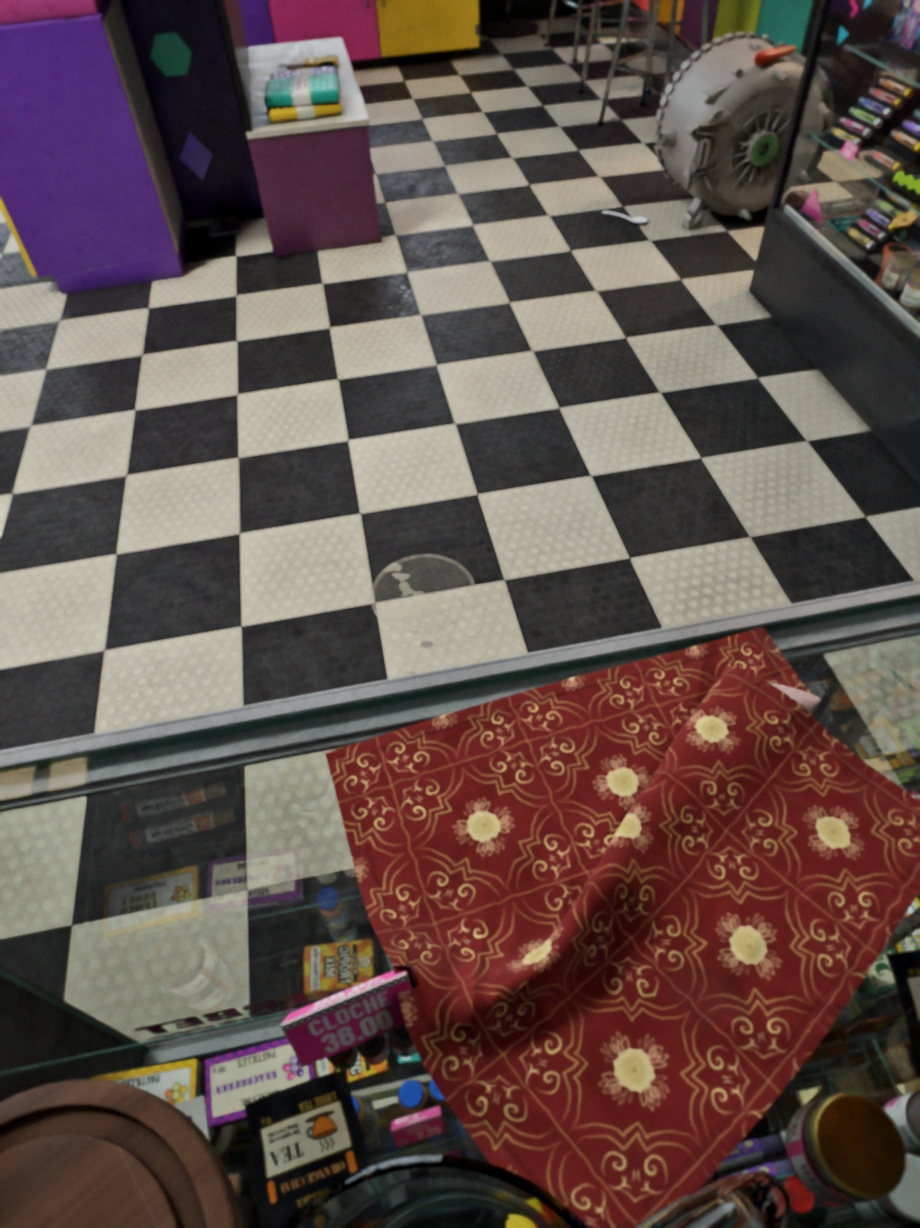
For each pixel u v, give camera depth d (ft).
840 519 6.111
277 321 8.343
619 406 7.150
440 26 13.467
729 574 5.783
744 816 1.287
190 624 5.664
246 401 7.419
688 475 6.506
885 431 6.617
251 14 12.805
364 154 8.644
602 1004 1.117
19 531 6.372
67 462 6.930
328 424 7.137
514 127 11.758
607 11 15.704
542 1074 1.063
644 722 1.416
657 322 8.052
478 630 5.530
